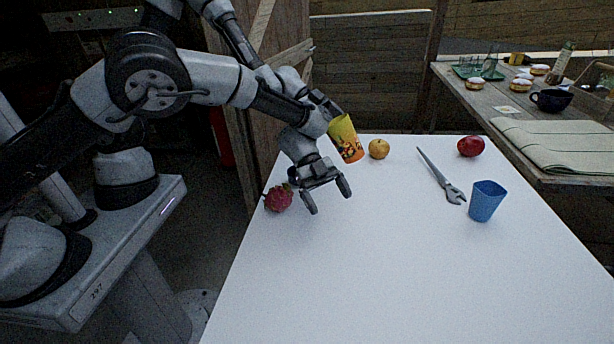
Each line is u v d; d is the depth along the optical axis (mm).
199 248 1677
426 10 2230
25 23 2691
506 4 3875
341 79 2642
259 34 1176
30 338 1288
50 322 538
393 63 2474
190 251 1662
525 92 1475
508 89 1529
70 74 2937
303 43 1631
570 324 490
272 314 542
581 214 1698
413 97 2614
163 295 936
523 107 1317
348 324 516
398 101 2662
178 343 1046
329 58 2550
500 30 4063
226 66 442
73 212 705
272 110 544
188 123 2446
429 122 2729
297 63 1596
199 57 425
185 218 1913
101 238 684
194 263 1585
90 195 842
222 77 438
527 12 3932
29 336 1297
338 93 2729
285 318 533
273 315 540
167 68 374
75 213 710
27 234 548
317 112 613
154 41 385
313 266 628
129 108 391
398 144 1069
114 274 649
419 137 1104
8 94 2628
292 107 570
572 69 2255
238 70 453
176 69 381
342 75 2618
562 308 514
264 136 1403
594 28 4057
